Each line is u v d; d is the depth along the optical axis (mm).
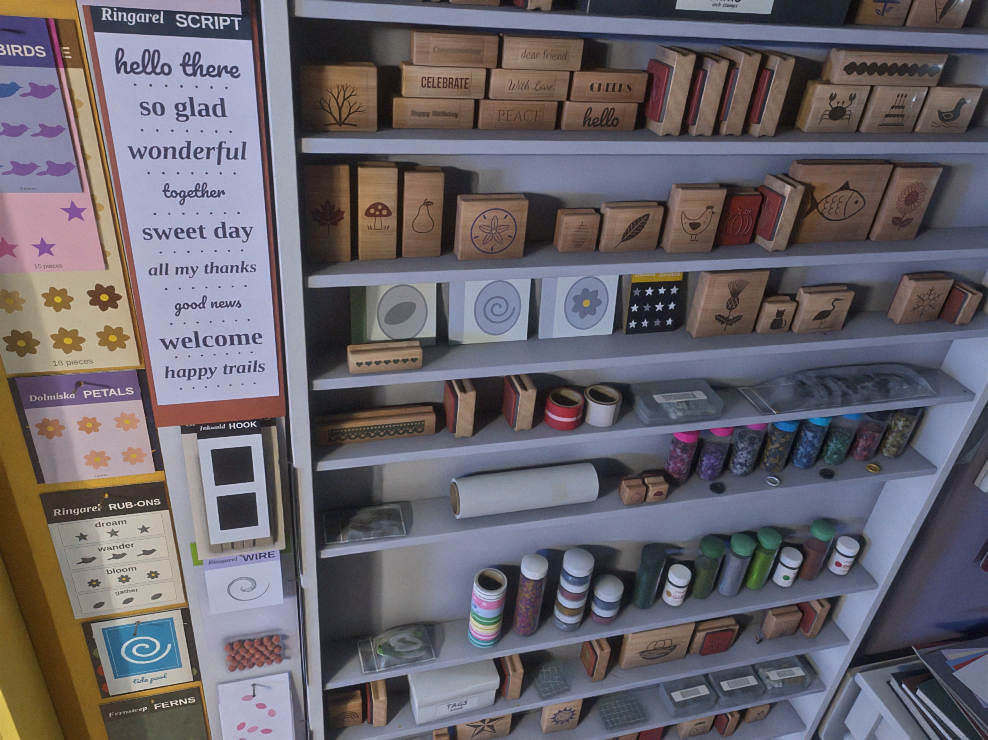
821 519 1134
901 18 704
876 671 1315
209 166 615
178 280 652
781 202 757
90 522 801
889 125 763
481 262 702
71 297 670
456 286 755
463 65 620
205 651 923
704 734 1329
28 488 762
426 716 1042
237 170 622
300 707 1029
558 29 594
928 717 1217
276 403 735
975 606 1435
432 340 772
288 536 860
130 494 796
